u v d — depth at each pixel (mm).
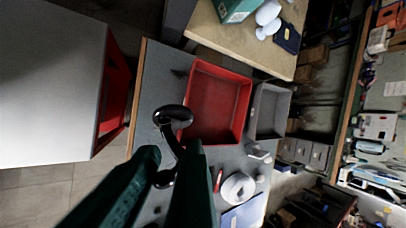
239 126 441
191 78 310
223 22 348
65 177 786
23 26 253
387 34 1113
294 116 2123
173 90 348
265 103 576
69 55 291
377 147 1237
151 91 319
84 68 307
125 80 721
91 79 316
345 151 1266
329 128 1701
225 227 528
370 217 2628
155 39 954
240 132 432
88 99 317
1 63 245
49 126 288
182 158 69
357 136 1331
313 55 1677
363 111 1346
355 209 2682
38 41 265
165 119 138
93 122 328
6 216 682
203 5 323
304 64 1787
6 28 243
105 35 319
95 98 324
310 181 3241
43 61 272
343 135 1174
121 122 737
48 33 270
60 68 286
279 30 479
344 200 2985
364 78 1309
